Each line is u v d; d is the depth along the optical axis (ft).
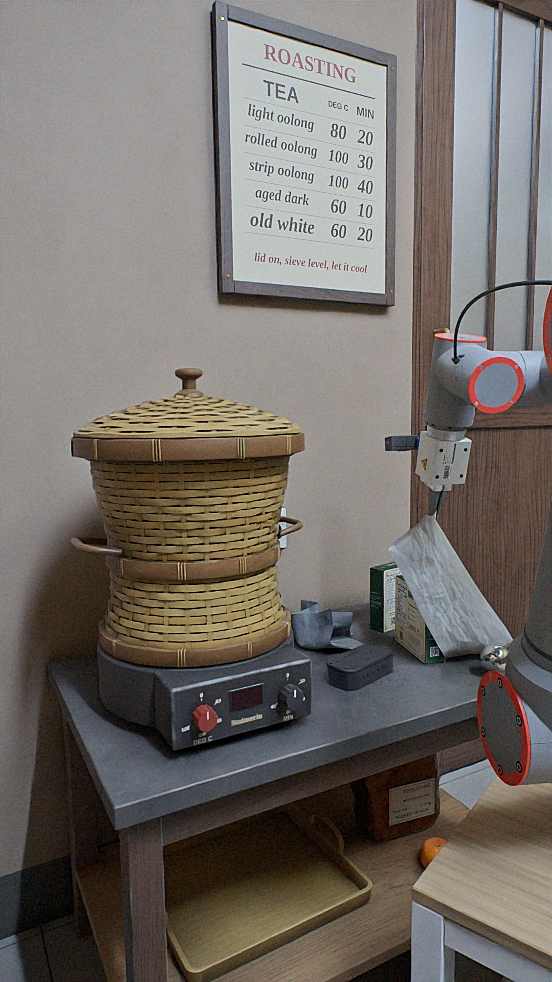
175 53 3.843
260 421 2.878
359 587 4.909
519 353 2.969
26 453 3.685
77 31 3.579
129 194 3.803
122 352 3.881
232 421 2.775
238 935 3.322
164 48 3.810
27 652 3.803
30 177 3.545
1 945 3.864
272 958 3.202
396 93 4.506
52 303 3.666
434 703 3.223
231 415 2.827
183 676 2.790
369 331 4.707
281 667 2.899
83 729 3.011
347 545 4.815
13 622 3.748
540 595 2.041
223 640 2.906
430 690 3.372
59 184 3.618
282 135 4.154
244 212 4.087
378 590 4.236
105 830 4.150
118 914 3.498
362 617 4.577
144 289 3.903
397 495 4.989
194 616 2.891
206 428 2.688
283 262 4.252
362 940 3.303
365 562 4.911
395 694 3.331
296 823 4.214
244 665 2.901
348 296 4.495
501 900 2.106
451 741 3.350
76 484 3.835
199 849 3.980
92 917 3.480
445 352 3.218
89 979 3.623
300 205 4.267
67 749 3.751
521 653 2.153
